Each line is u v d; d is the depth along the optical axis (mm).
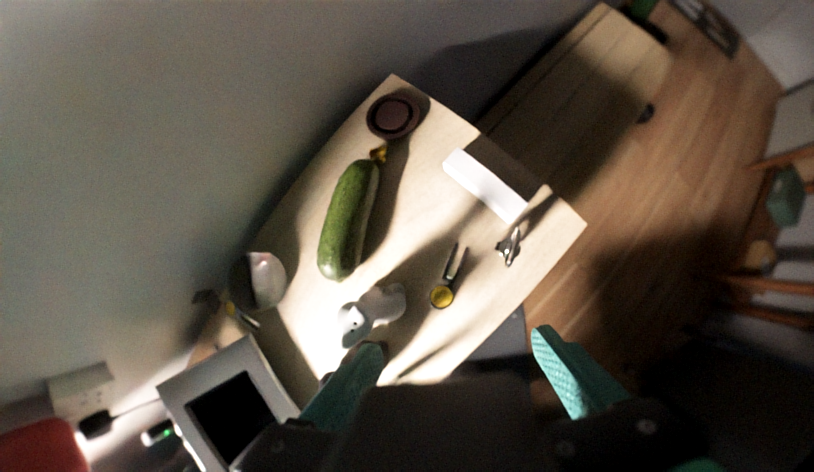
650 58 577
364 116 278
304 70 201
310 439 50
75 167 83
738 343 661
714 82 874
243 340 258
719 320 830
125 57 75
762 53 710
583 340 1034
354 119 280
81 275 119
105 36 57
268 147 240
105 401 166
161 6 72
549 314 1063
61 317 108
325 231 233
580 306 1041
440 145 264
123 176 121
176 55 102
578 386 70
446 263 262
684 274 945
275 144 245
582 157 628
